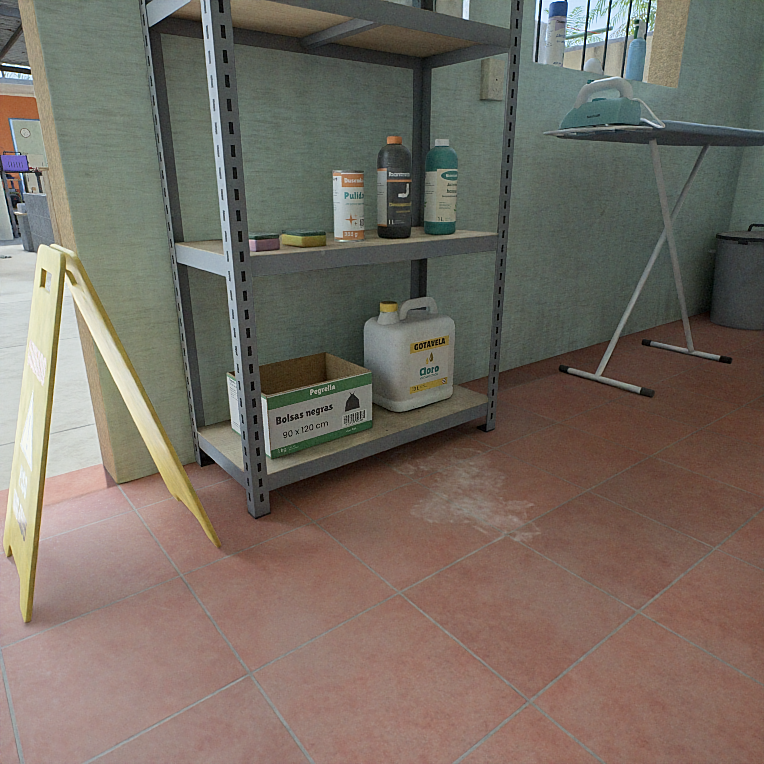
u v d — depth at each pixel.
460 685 0.871
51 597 1.058
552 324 2.420
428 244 1.404
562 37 2.059
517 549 1.190
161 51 1.255
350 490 1.419
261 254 1.147
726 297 2.929
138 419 1.227
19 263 5.347
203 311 1.471
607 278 2.588
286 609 1.026
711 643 0.948
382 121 1.652
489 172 1.966
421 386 1.635
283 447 1.369
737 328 2.931
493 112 1.906
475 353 2.165
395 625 0.989
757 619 0.999
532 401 1.984
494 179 1.989
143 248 1.343
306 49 1.451
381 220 1.444
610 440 1.686
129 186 1.290
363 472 1.506
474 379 2.201
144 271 1.357
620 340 2.730
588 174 2.306
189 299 1.436
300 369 1.599
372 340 1.625
